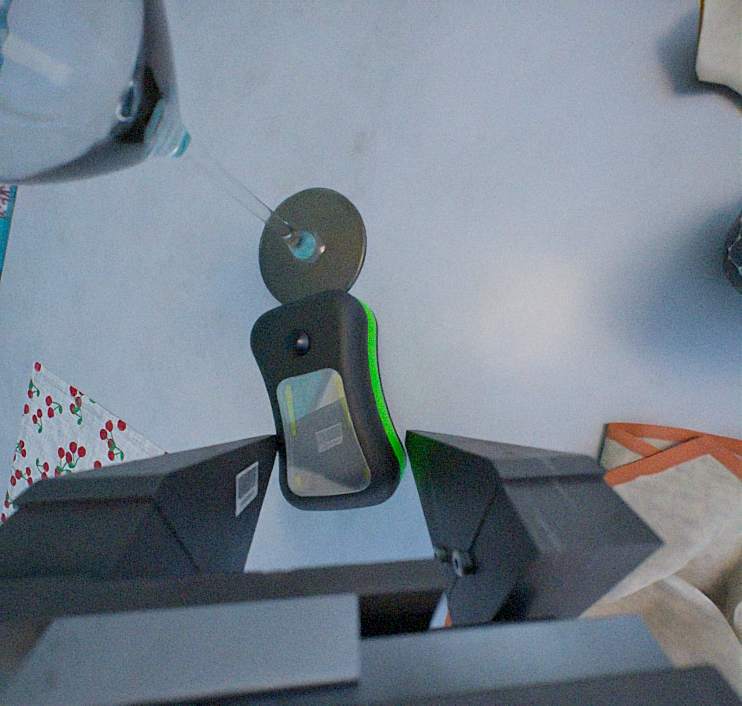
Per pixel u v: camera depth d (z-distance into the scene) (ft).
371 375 0.458
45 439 0.897
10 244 0.933
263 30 0.611
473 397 0.499
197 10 0.665
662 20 0.405
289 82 0.595
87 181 0.804
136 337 0.760
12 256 0.931
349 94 0.555
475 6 0.481
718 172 0.391
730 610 0.369
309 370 0.438
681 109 0.402
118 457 0.791
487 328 0.489
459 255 0.500
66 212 0.837
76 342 0.840
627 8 0.417
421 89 0.512
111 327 0.790
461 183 0.495
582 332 0.446
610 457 0.417
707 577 0.398
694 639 0.366
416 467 0.424
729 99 0.386
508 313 0.478
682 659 0.368
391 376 0.544
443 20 0.497
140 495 0.171
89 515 0.165
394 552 0.552
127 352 0.772
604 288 0.435
